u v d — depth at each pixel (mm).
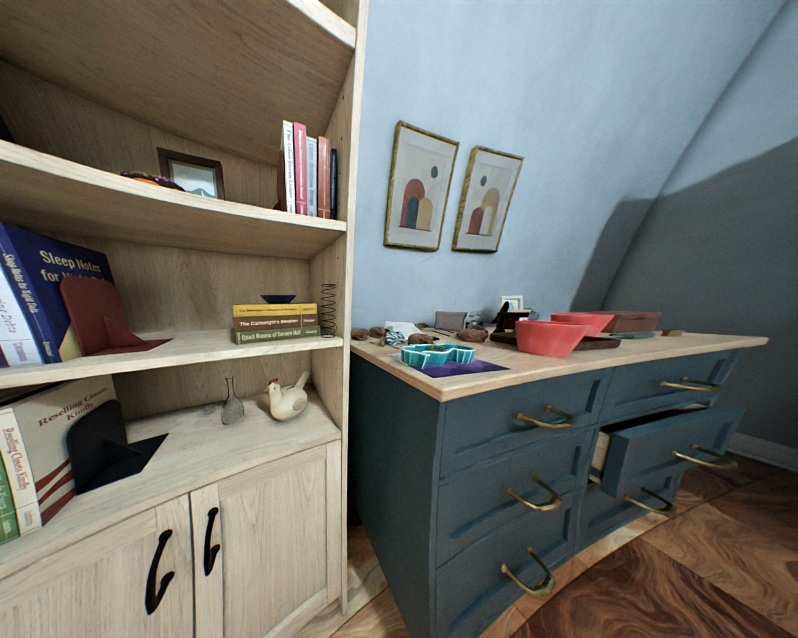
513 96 916
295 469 462
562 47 950
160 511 365
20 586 321
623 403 640
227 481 402
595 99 1091
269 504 461
